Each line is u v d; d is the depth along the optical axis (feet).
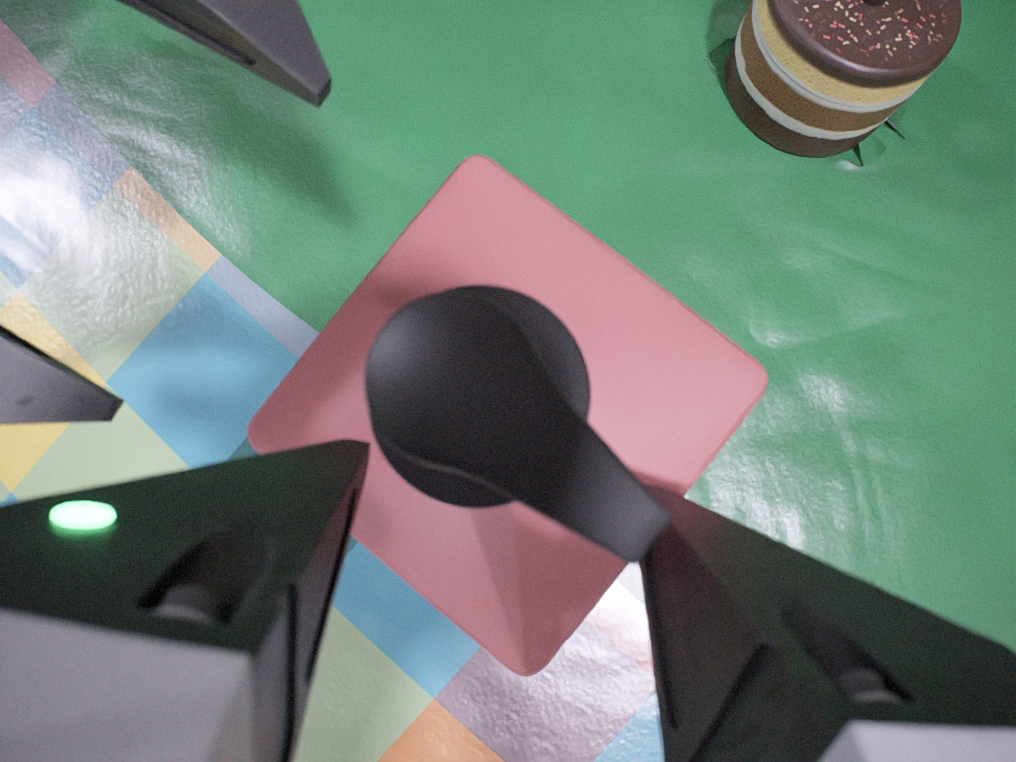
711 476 1.048
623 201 1.108
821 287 1.085
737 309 1.082
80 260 1.114
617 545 0.265
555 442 0.261
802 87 0.949
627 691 1.011
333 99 1.141
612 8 1.144
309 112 1.138
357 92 1.142
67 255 1.116
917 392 1.060
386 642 1.026
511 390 0.262
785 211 1.102
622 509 0.265
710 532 0.312
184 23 0.370
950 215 1.096
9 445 1.074
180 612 0.168
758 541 0.310
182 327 1.095
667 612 0.308
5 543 0.184
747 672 0.224
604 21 1.143
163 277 1.107
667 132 1.123
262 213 1.116
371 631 1.028
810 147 1.074
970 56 1.137
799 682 0.189
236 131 1.136
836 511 1.038
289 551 0.217
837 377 1.065
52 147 1.143
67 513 0.209
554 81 1.138
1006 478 1.039
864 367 1.067
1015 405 1.054
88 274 1.110
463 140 1.127
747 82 1.043
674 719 0.277
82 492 0.229
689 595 0.280
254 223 1.114
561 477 0.262
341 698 1.016
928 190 1.099
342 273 1.100
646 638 1.021
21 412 0.312
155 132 1.139
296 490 0.272
